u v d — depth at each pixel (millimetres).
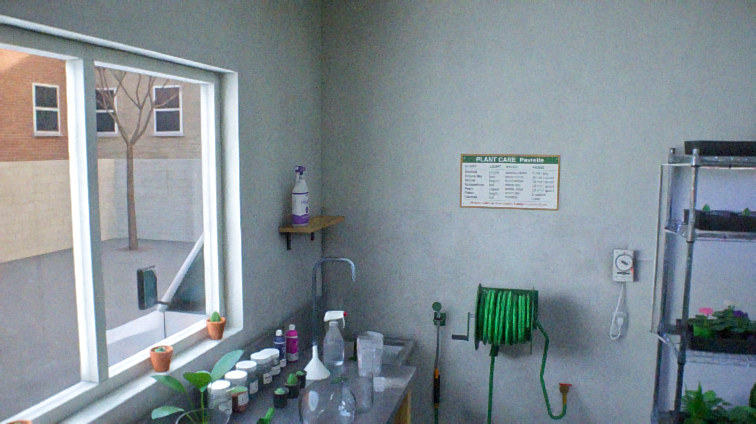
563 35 2731
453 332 3017
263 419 1927
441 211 2968
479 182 2900
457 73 2879
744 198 2598
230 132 2242
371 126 3020
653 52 2636
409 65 2936
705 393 2570
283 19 2587
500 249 2911
